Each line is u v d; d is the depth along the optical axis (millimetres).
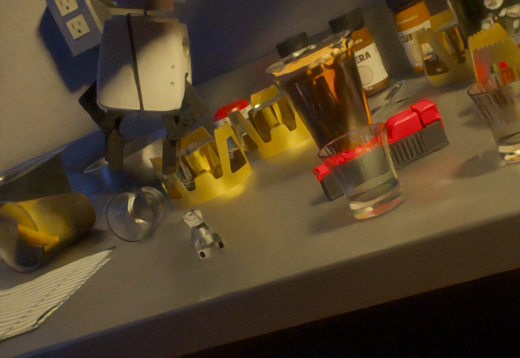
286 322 622
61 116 1465
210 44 1314
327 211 716
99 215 1241
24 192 1295
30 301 889
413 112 731
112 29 910
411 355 1426
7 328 825
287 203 803
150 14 1327
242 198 912
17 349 754
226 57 1314
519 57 680
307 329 1476
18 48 1436
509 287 1314
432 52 1092
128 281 801
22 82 1463
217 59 1320
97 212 1276
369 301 590
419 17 1080
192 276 718
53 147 1498
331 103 815
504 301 1327
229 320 639
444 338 1391
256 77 1291
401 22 1087
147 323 668
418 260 564
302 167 921
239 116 1059
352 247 601
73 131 1469
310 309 610
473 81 934
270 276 624
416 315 1391
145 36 901
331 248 620
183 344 664
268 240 715
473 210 561
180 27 910
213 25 1299
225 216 870
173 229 924
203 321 648
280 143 1055
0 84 1480
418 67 1104
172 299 682
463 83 948
